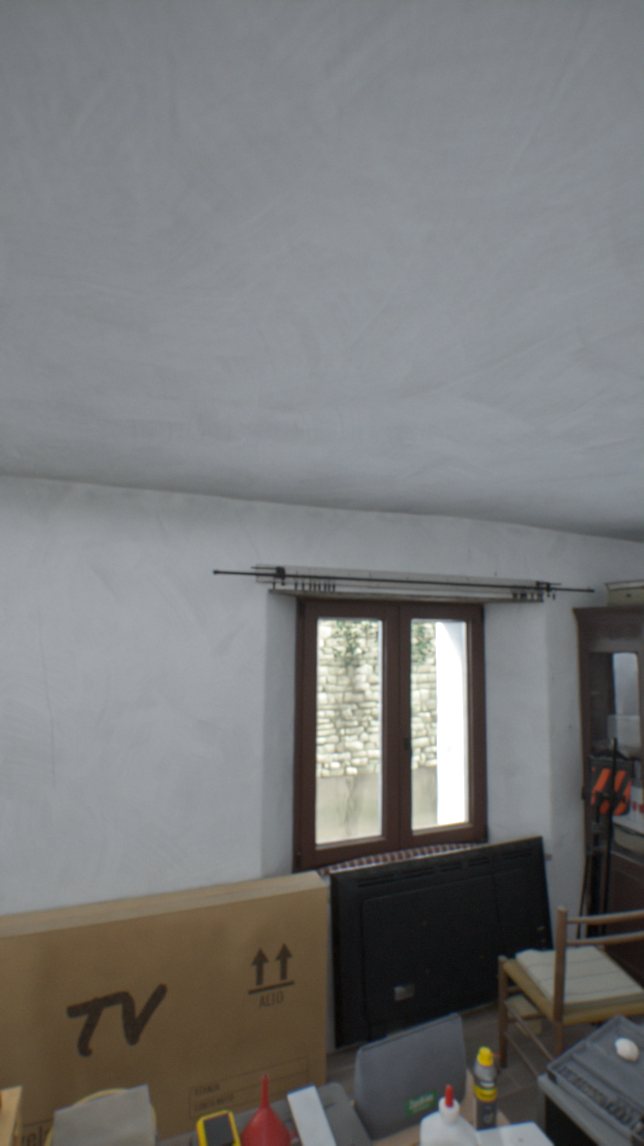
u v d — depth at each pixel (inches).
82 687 79.24
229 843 84.58
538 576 113.25
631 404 51.60
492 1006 98.20
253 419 55.59
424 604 113.62
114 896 77.82
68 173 25.09
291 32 19.12
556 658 112.74
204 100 21.59
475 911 95.44
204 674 85.93
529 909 100.13
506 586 104.57
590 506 95.33
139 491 85.10
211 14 18.44
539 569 113.51
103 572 82.08
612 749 99.15
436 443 63.48
